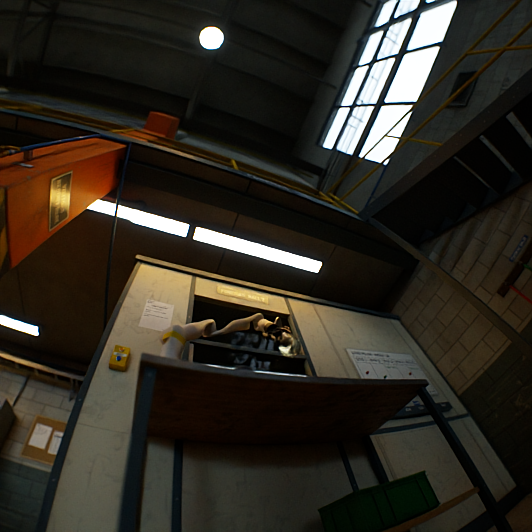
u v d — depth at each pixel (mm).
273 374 906
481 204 2315
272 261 2915
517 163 1738
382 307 3481
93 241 2495
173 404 890
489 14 2141
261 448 1165
